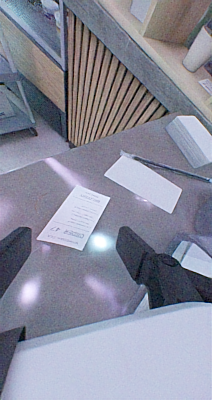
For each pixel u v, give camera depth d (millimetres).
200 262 175
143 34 318
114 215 174
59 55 534
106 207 173
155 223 196
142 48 338
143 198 202
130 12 341
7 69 618
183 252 175
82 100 640
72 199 157
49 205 147
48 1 511
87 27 371
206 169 299
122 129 614
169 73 342
